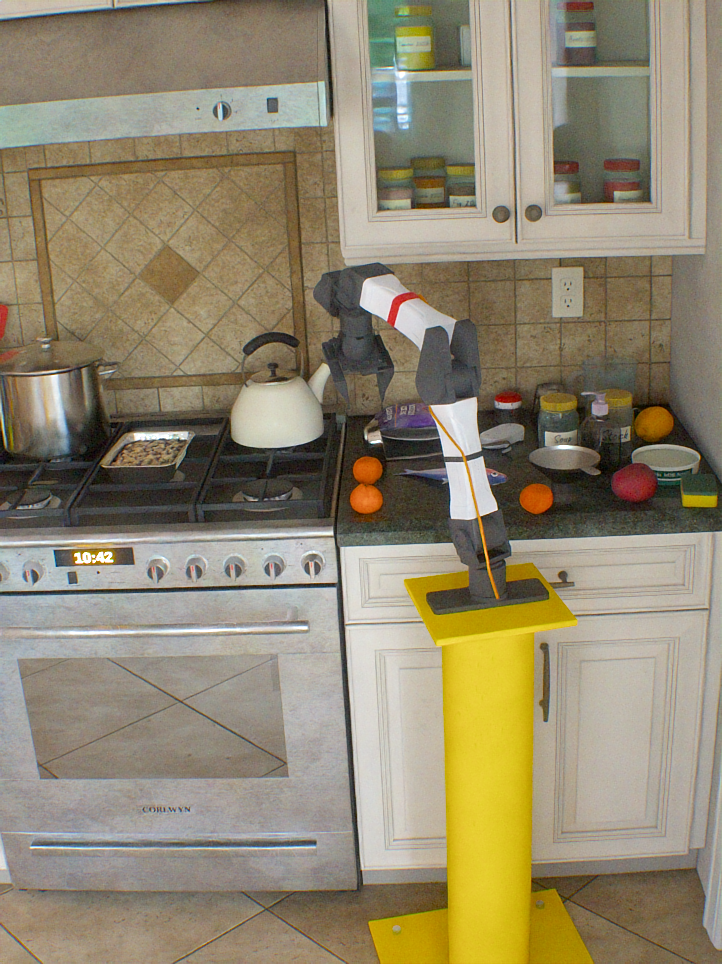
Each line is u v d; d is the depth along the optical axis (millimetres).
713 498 2283
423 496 2417
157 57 2214
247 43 2217
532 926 2517
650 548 2329
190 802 2503
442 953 2456
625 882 2651
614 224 2403
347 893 2675
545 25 2276
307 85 2167
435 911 2583
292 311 2822
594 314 2808
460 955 2333
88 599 2349
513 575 2207
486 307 2809
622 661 2412
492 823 2191
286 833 2538
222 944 2529
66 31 2261
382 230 2418
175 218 2753
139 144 2697
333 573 2326
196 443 2807
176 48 2221
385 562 2360
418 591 2167
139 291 2811
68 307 2827
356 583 2365
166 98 2179
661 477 2408
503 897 2253
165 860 2571
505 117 2337
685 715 2455
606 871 2679
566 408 2510
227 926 2584
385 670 2440
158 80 2187
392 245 2423
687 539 2323
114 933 2567
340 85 2324
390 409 2785
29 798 2512
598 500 2353
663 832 2552
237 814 2510
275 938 2543
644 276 2778
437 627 2037
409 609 2383
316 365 2864
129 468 2427
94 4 2275
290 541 2306
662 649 2410
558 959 2415
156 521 2383
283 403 2600
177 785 2489
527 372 2858
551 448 2456
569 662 2425
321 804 2496
